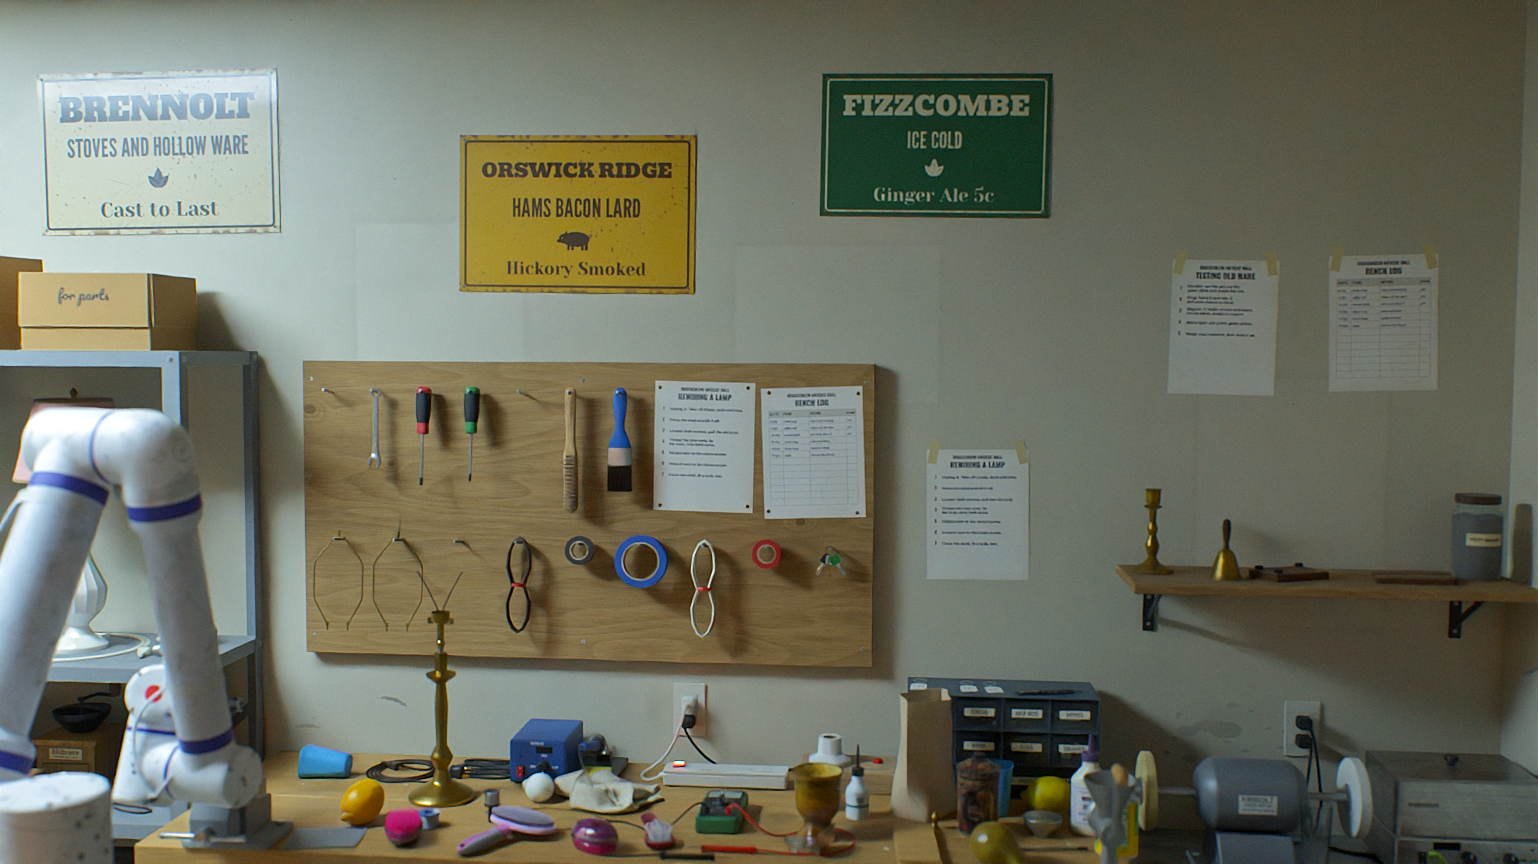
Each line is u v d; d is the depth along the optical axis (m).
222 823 2.538
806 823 2.658
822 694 3.106
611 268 3.097
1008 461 3.034
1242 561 2.997
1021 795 2.817
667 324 3.094
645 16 3.061
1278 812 2.698
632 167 3.080
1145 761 2.753
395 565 3.157
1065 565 3.035
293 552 3.211
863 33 3.015
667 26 3.057
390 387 3.135
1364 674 2.985
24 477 2.958
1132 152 2.972
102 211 3.209
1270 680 3.005
